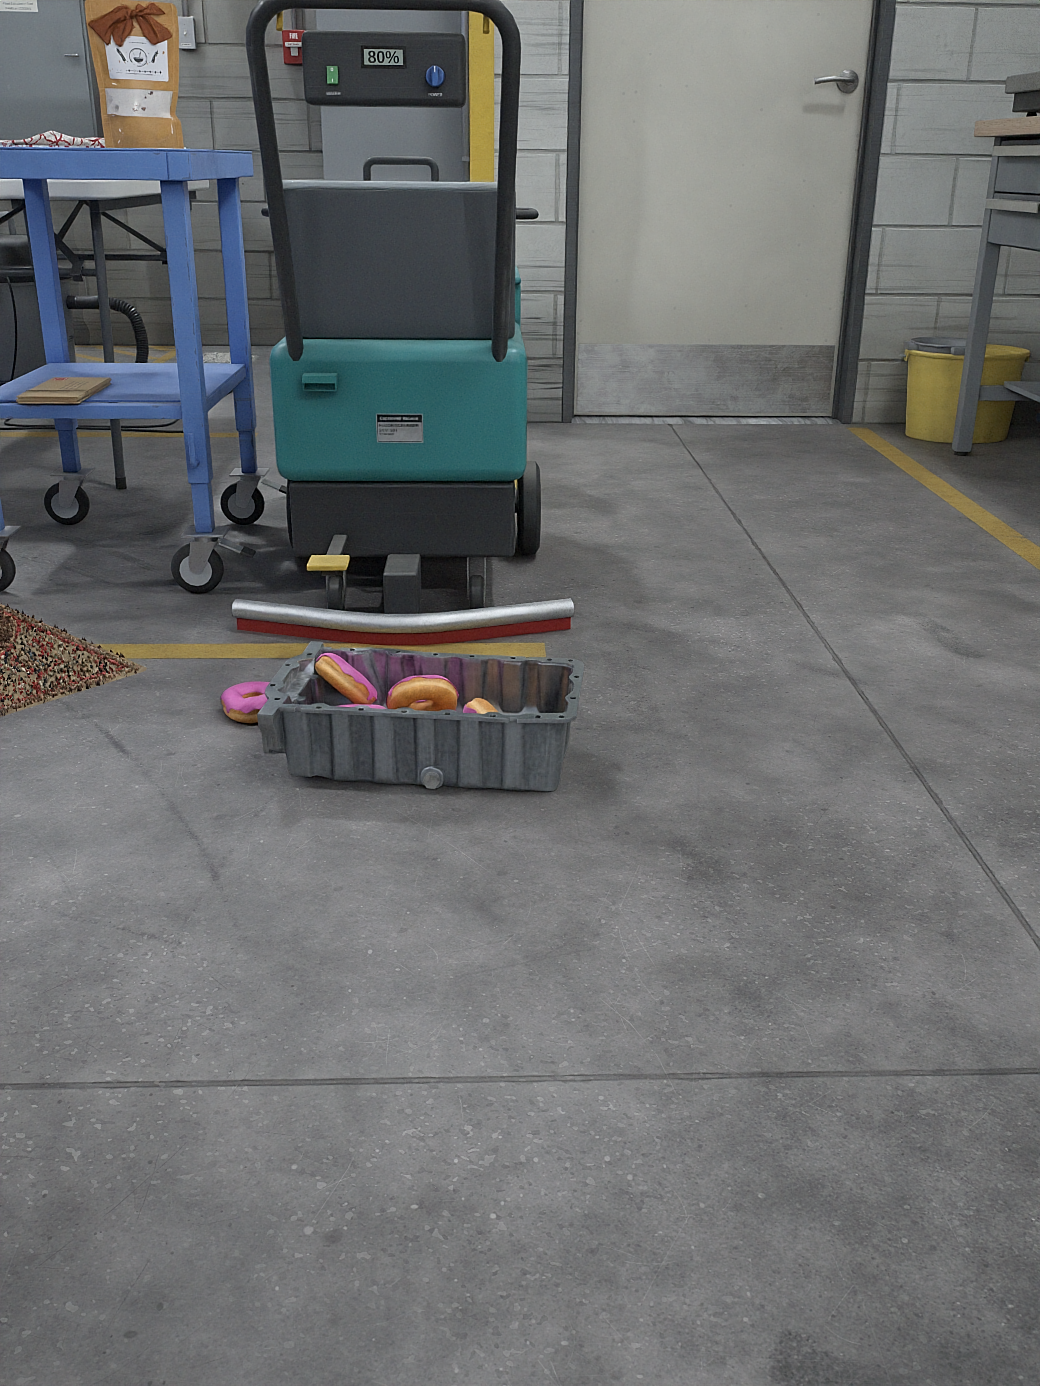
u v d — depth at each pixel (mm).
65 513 2891
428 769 1689
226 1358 895
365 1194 1039
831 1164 1075
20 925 1396
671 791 1710
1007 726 1919
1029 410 4145
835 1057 1204
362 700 1790
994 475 3476
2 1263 970
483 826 1615
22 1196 1033
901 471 3510
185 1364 891
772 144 3895
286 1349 903
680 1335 917
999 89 3773
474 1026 1241
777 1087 1164
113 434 3180
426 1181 1052
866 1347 909
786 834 1603
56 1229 1001
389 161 2216
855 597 2484
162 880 1486
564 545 2800
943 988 1307
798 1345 910
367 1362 894
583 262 4008
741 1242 996
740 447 3785
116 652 2166
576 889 1477
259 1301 940
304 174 5447
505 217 1994
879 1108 1139
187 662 2128
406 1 1808
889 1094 1157
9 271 3052
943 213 3902
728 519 3018
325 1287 953
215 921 1407
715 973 1327
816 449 3769
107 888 1469
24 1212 1017
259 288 5620
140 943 1367
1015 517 3063
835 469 3525
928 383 3833
